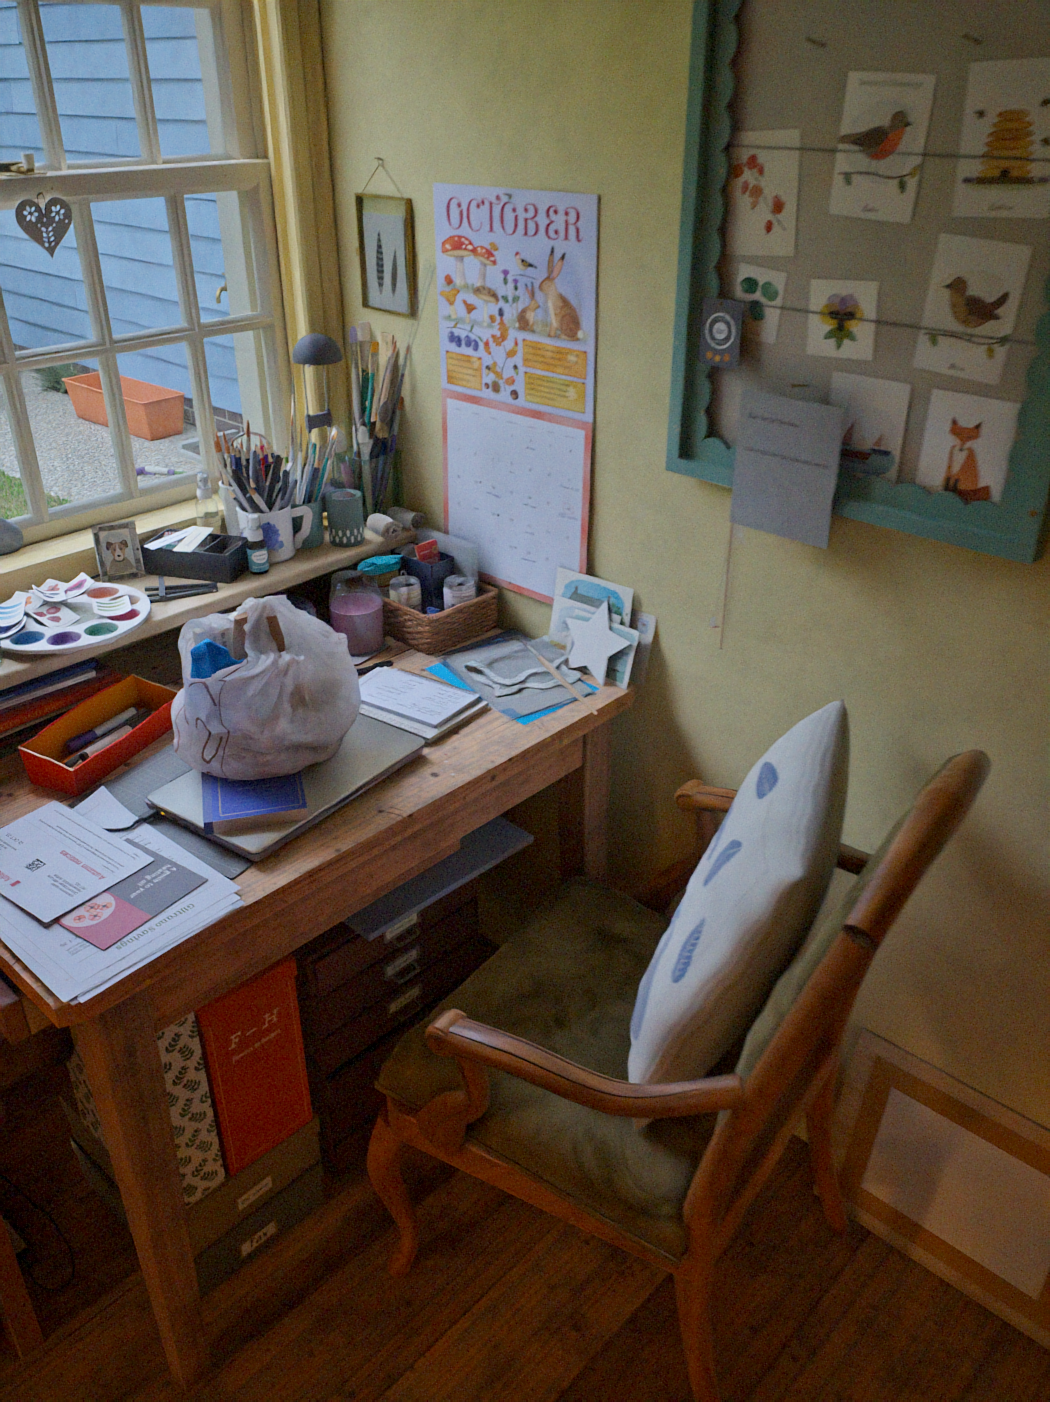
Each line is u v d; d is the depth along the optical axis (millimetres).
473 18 1602
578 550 1814
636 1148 1379
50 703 1647
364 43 1759
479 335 1807
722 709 1740
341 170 1895
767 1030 1183
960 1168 1687
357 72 1791
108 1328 1671
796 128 1335
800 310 1410
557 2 1501
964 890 1556
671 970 1348
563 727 1695
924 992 1666
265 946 1421
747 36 1336
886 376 1367
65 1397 1585
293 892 1383
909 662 1489
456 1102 1376
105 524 1803
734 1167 1243
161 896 1334
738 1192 1417
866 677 1543
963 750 1481
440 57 1667
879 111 1263
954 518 1359
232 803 1443
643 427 1652
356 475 2005
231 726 1434
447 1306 1699
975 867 1531
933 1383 1598
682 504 1653
